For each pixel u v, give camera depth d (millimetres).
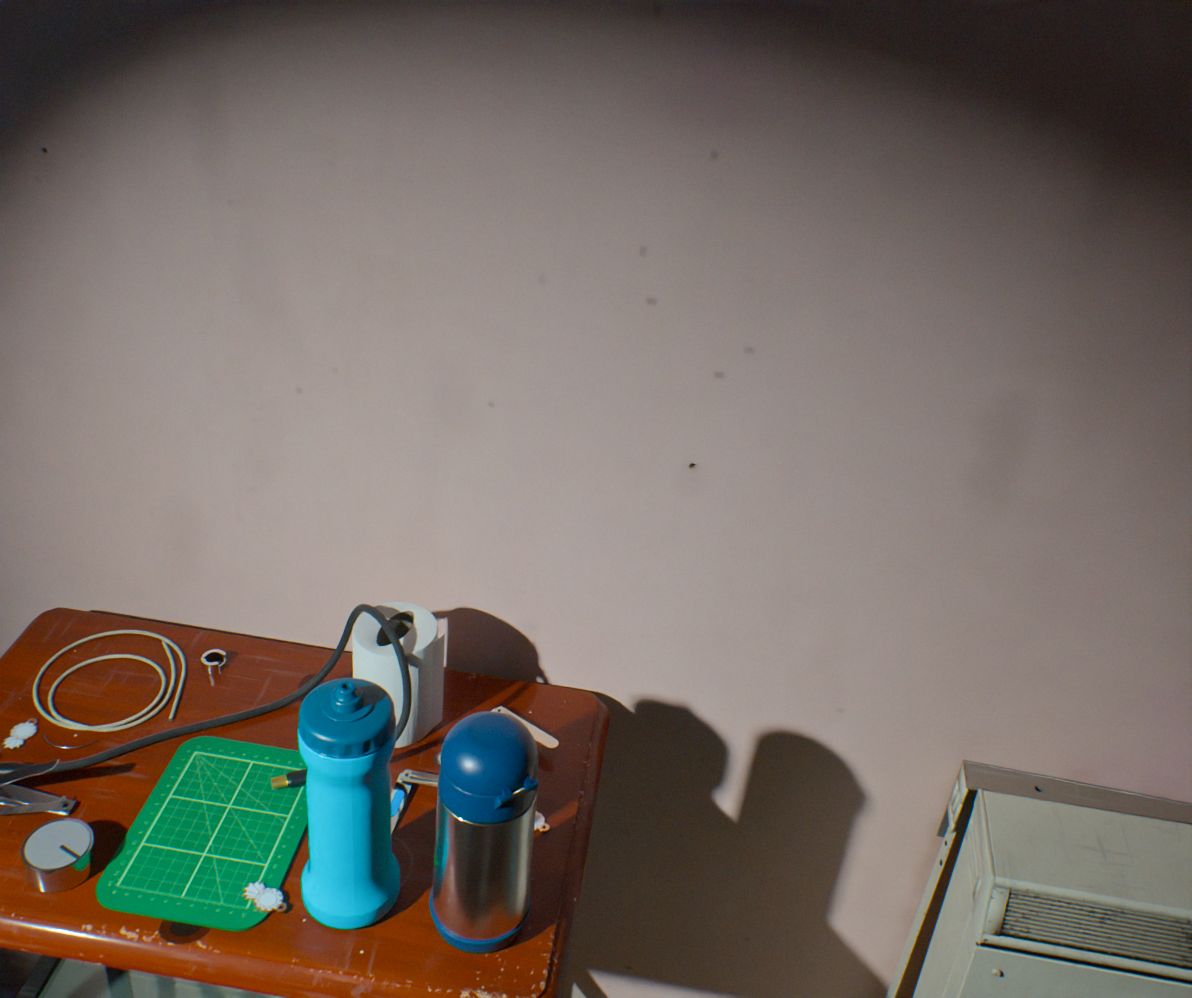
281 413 1037
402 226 926
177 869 901
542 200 895
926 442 942
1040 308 870
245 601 1159
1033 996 1019
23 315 1033
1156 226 825
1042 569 982
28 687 1054
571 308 937
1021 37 779
